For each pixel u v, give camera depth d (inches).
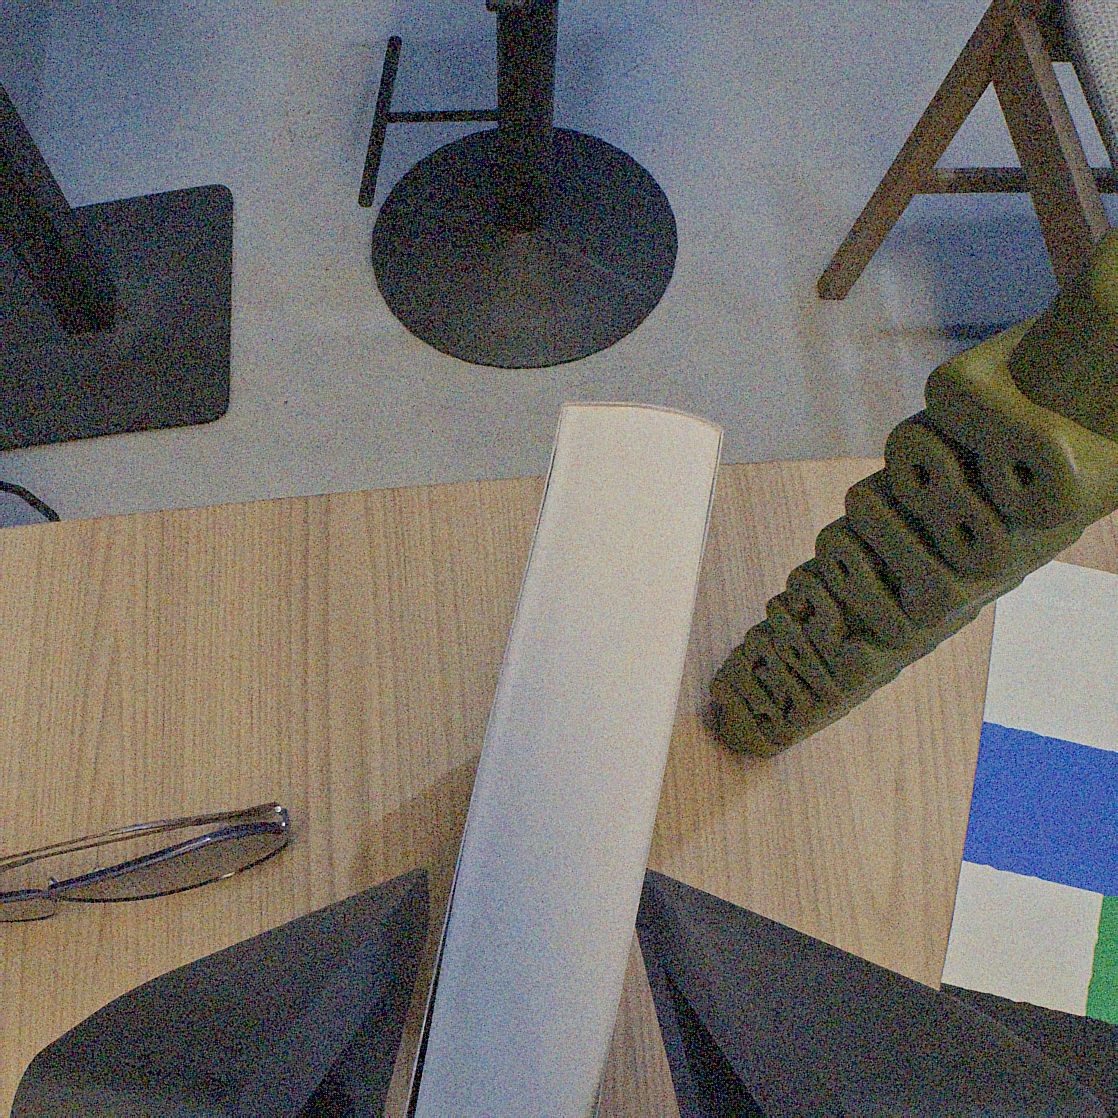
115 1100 2.95
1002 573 5.41
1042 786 11.33
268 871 12.77
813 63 46.78
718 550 12.57
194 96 52.66
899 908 11.40
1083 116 43.79
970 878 11.29
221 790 13.07
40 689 13.79
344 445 46.77
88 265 46.17
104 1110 2.94
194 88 52.79
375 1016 4.88
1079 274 4.03
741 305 44.83
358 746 12.88
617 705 5.01
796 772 11.90
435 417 46.27
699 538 5.10
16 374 50.18
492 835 5.00
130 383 48.86
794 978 3.54
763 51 47.39
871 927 11.42
